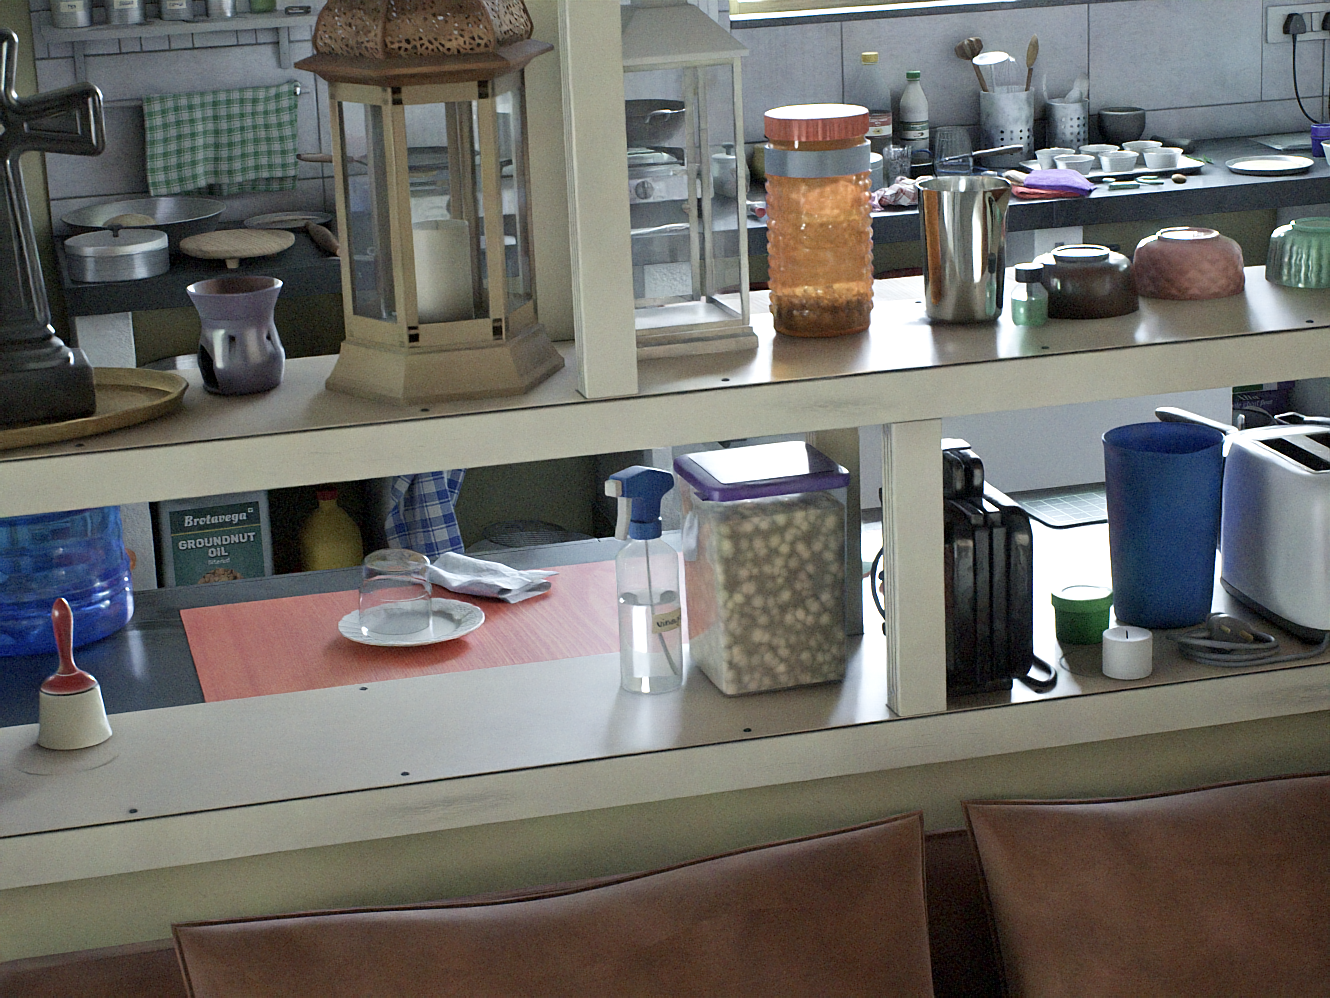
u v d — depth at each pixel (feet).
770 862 7.893
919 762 9.081
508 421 8.442
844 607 9.305
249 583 11.333
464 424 8.410
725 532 9.102
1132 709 9.226
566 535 20.347
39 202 19.538
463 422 8.408
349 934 7.631
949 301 9.234
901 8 20.694
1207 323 9.138
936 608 8.955
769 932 7.719
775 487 9.089
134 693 10.080
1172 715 9.270
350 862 8.819
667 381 8.674
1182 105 21.459
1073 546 11.328
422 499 18.502
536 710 9.238
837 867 7.951
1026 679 9.288
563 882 8.473
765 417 8.644
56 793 8.696
